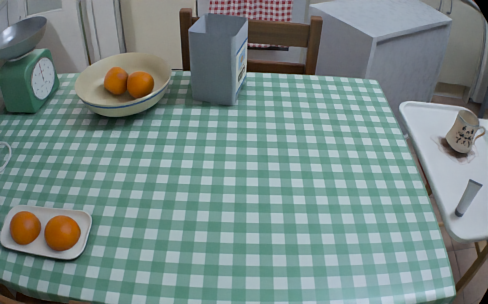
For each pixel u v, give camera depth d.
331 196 0.729
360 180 0.761
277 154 0.814
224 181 0.754
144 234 0.655
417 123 0.916
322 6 1.467
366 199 0.723
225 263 0.617
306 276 0.599
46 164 0.776
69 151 0.809
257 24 1.048
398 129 0.891
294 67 1.133
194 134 0.858
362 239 0.653
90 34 2.008
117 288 0.572
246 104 0.947
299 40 1.069
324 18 1.434
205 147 0.826
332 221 0.684
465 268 1.388
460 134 0.799
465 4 1.814
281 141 0.846
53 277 0.574
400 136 0.871
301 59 2.221
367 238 0.654
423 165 0.794
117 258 0.615
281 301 0.566
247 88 1.001
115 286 0.574
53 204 0.694
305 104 0.954
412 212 0.697
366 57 1.334
